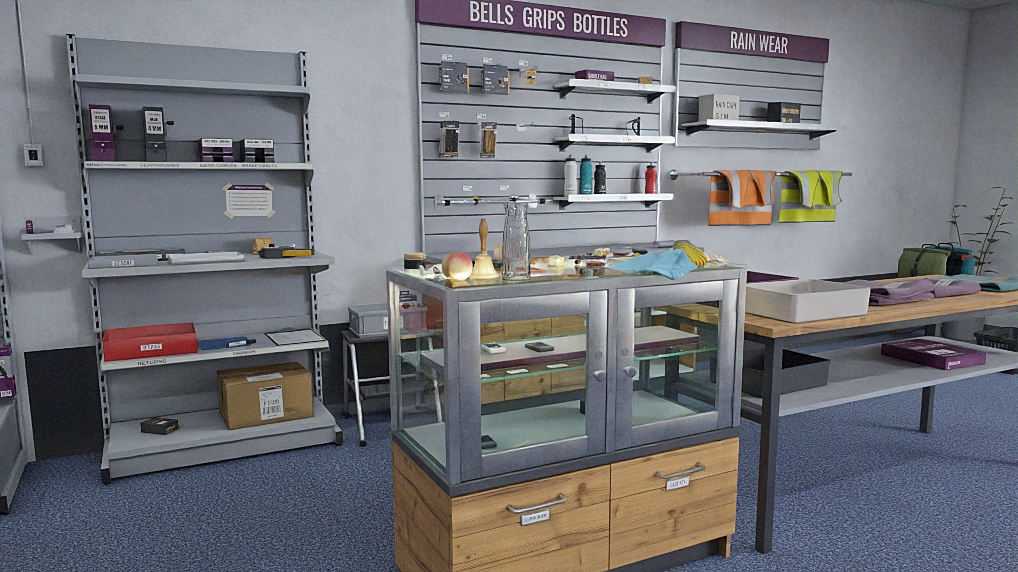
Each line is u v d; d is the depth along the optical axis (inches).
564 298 77.76
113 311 131.28
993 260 229.92
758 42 189.88
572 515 81.91
